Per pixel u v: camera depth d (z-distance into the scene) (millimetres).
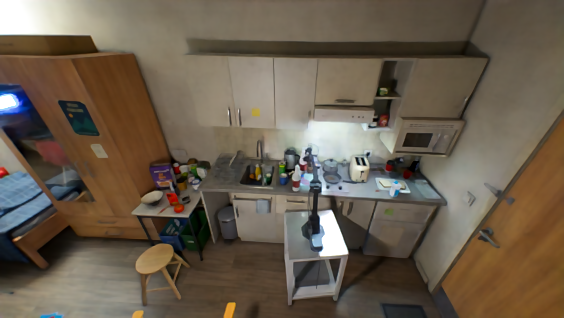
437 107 1750
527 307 1246
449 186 1877
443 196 1947
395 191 1905
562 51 1131
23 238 2087
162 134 2441
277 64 1662
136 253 2422
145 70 2074
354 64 1622
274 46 1873
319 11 1719
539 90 1228
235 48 1906
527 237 1257
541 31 1235
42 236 2246
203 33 1866
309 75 1687
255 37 1849
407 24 1725
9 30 1984
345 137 2276
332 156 2415
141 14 1832
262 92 1787
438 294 1981
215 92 1819
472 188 1640
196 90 1823
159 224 2449
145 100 2142
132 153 2010
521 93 1324
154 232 2419
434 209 2009
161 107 2265
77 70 1516
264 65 1673
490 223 1487
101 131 1757
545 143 1187
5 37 1520
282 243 2528
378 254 2349
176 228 2540
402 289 2106
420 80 1651
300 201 2064
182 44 1926
